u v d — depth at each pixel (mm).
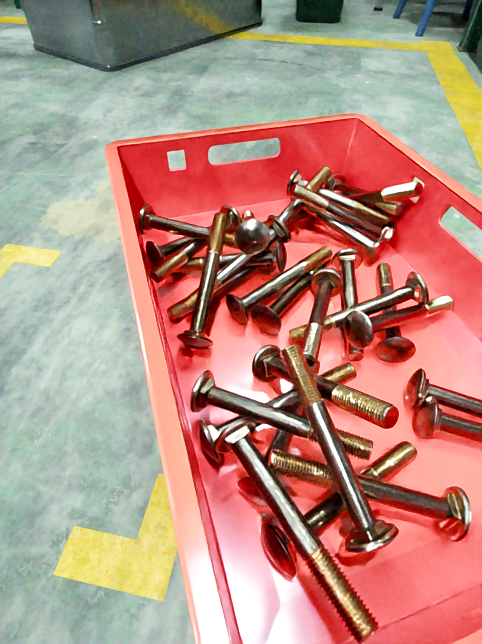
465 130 855
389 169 535
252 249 444
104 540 307
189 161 547
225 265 452
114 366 419
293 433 318
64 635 268
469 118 902
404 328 458
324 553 247
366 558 299
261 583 287
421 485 336
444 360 427
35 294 491
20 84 1010
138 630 270
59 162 728
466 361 427
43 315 467
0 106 908
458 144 807
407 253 533
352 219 525
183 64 1148
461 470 346
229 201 613
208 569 190
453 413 384
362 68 1149
